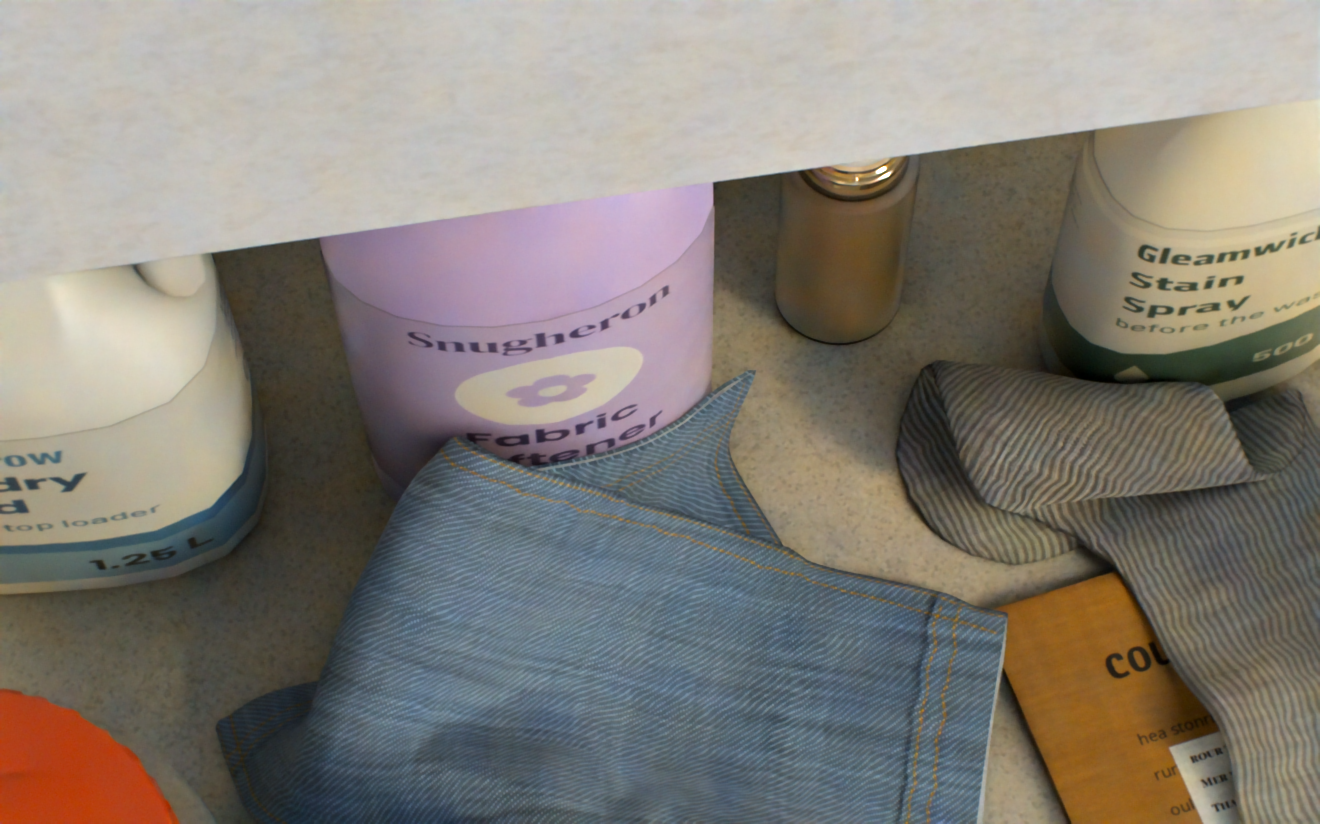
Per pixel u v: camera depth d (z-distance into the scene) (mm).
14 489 855
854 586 929
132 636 930
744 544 919
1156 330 894
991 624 920
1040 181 991
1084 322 907
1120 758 906
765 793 891
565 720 890
